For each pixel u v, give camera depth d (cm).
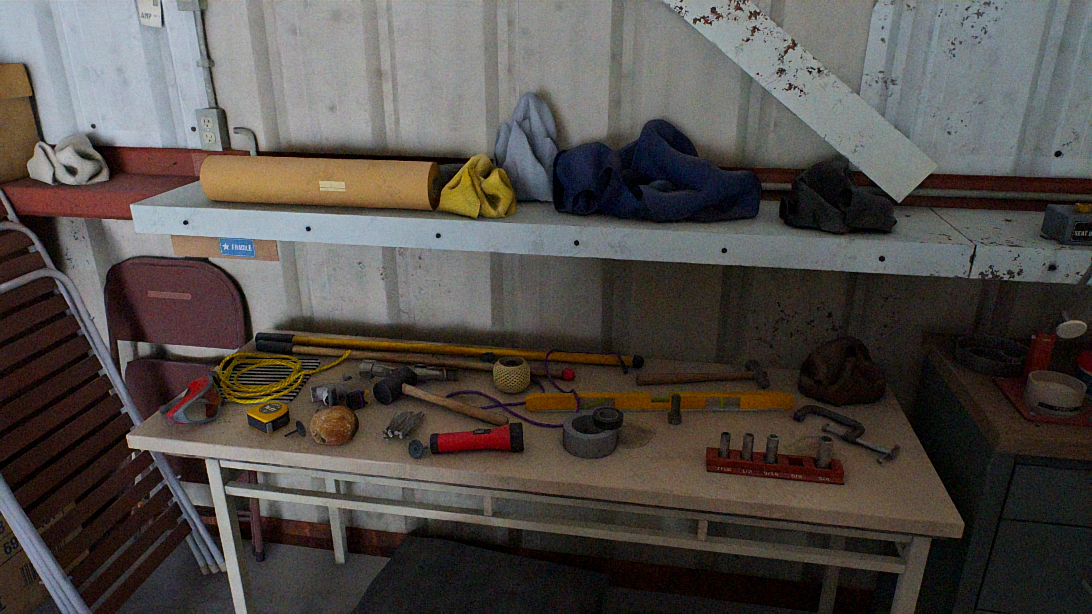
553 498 148.9
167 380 223.1
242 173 166.3
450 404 165.3
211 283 210.8
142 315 217.4
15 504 170.8
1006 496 142.2
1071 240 140.6
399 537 236.7
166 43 193.1
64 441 188.2
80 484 189.7
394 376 171.2
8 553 202.9
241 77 190.3
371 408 168.5
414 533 238.7
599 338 199.4
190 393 160.9
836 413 162.8
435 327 207.4
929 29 158.4
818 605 215.0
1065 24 156.3
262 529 246.0
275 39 188.3
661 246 152.6
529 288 197.6
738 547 145.3
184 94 194.1
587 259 191.7
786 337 190.1
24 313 185.9
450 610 194.3
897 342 185.7
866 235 147.6
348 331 212.5
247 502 248.0
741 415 165.5
